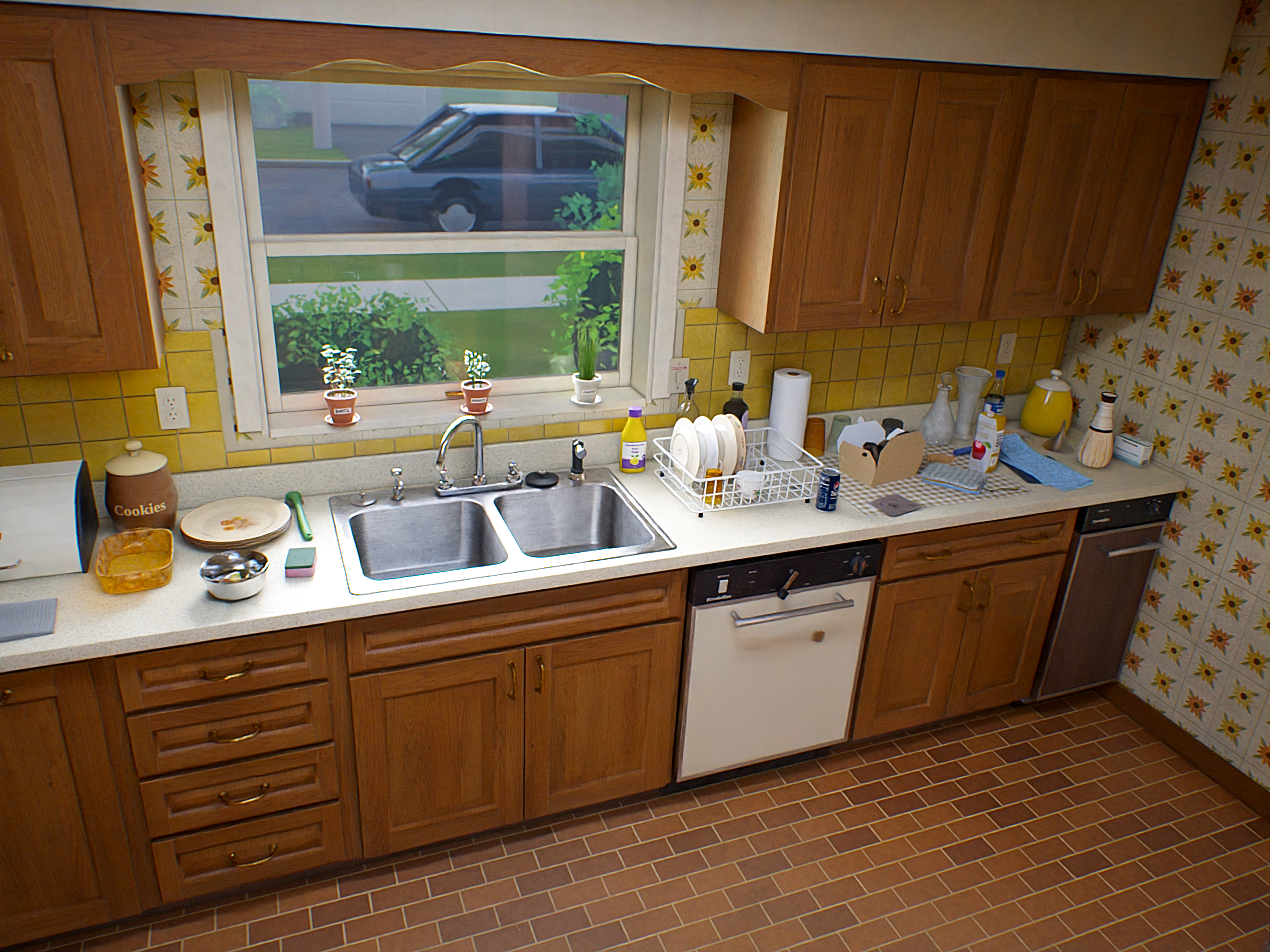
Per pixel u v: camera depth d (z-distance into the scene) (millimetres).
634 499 2768
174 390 2443
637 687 2651
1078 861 2801
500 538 2513
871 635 2919
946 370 3392
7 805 2098
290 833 2412
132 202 1985
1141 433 3297
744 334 3020
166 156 2247
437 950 2408
